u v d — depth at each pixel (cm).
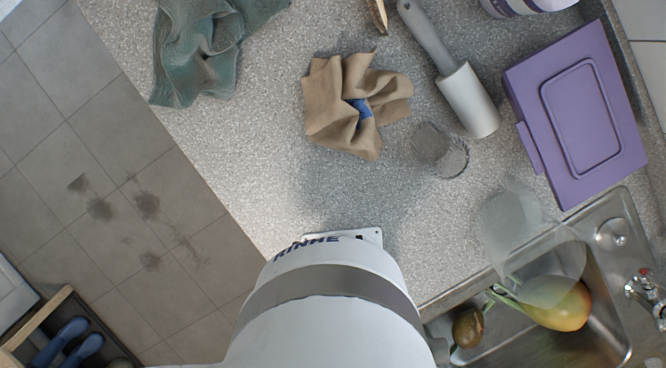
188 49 51.9
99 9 56.0
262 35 57.4
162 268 170.2
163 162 157.0
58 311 176.7
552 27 57.1
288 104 60.3
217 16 52.4
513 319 94.9
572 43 47.7
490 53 58.2
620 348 76.7
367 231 65.5
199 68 56.6
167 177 158.7
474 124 56.6
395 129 61.4
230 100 60.0
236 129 61.3
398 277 18.5
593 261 69.7
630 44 51.5
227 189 64.0
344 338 11.2
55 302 160.7
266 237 66.3
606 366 76.9
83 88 148.5
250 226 65.7
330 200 64.5
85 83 147.9
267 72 58.9
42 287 173.5
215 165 62.8
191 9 50.2
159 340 181.0
